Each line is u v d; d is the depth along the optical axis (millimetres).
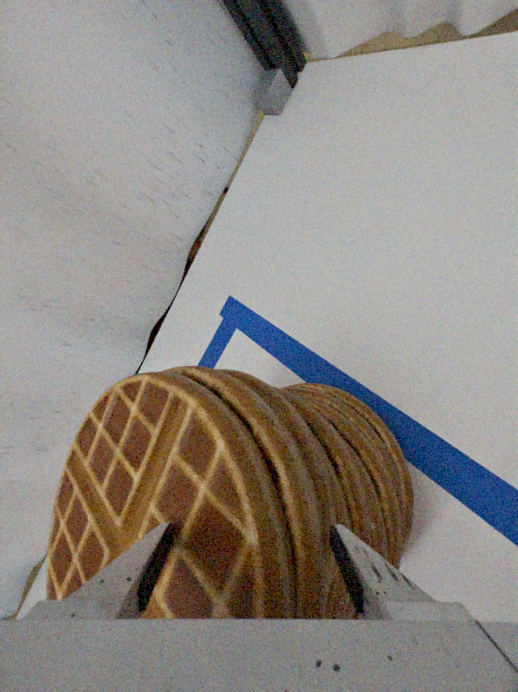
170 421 140
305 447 154
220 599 101
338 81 394
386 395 287
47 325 432
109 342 506
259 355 391
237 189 482
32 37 297
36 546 631
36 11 289
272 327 386
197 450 124
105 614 72
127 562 95
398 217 311
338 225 354
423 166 305
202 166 462
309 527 110
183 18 367
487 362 244
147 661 51
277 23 386
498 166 265
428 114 312
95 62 331
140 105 375
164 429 140
